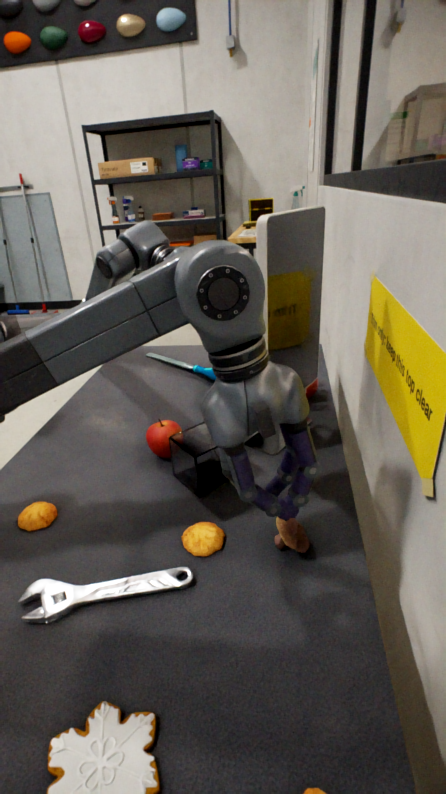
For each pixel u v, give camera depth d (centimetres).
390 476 61.7
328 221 155.9
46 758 36.1
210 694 39.6
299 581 50.2
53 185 440.6
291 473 51.6
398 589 56.5
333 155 192.1
